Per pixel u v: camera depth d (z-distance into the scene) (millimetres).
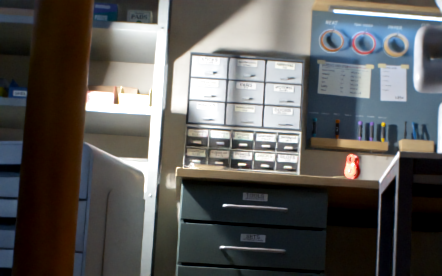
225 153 2971
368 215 3063
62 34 1029
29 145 1018
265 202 2549
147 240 2674
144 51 2977
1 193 2106
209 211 2537
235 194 2547
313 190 2580
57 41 1027
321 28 3189
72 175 1025
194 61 3002
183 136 3137
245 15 3198
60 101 1020
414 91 3180
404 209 1961
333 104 3159
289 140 2987
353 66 3179
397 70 3185
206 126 2980
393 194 2370
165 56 2761
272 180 2526
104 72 3148
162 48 2743
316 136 3143
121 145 3122
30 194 1007
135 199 2317
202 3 3195
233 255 2527
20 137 3107
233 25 3192
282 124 2979
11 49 3041
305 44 3198
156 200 2895
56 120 1016
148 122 2844
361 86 3172
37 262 994
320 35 3186
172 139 3133
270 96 3002
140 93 3146
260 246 2534
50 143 1011
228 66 3010
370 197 2734
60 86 1022
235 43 3185
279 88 3006
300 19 3207
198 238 2527
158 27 2750
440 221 3074
